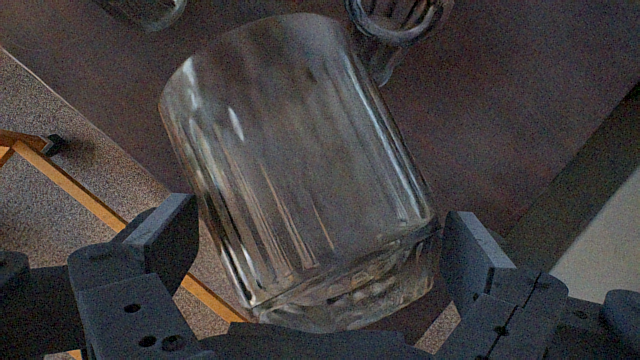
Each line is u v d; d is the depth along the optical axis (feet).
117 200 4.225
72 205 4.210
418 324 1.280
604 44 1.306
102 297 0.231
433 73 1.288
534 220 2.169
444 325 4.321
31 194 4.198
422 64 1.287
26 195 4.196
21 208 4.194
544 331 0.228
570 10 1.303
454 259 0.414
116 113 1.256
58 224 4.204
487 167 1.291
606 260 1.702
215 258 4.251
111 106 1.255
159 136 1.259
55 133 4.211
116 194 4.225
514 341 0.219
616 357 0.285
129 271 0.286
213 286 4.248
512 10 1.298
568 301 0.316
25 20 1.250
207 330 4.242
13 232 4.189
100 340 0.200
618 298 0.294
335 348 0.234
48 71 1.250
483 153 1.291
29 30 1.250
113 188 4.224
